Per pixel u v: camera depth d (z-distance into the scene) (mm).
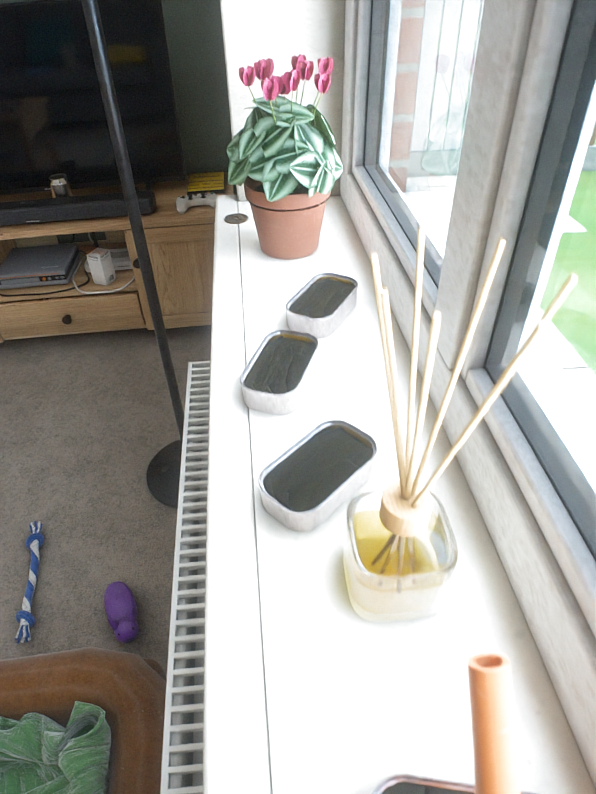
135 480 1551
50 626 1222
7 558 1360
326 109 840
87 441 1673
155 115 1724
